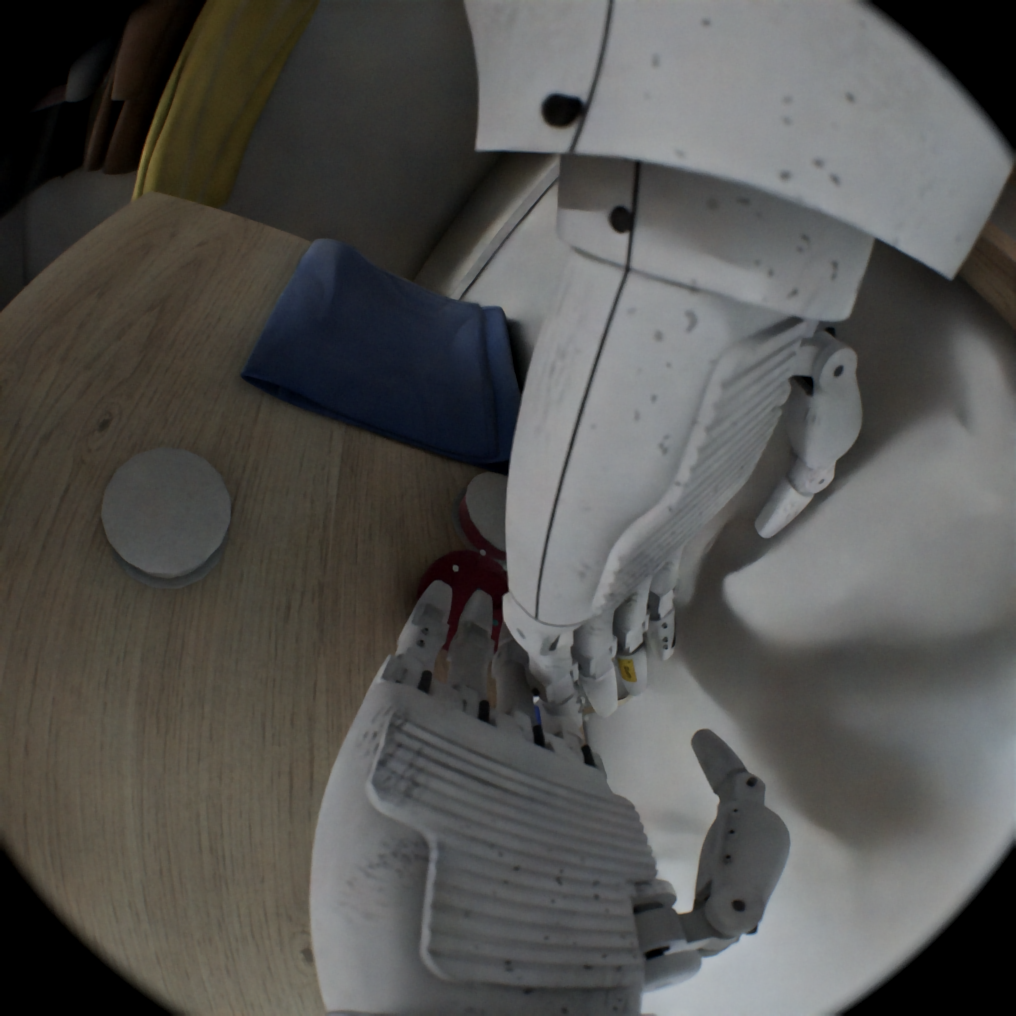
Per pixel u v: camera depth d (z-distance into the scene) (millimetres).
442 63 530
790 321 61
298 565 213
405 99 591
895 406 152
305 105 545
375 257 916
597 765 113
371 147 673
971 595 102
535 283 494
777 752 162
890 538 146
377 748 72
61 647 105
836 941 75
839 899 91
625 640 150
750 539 214
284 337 269
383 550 254
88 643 116
